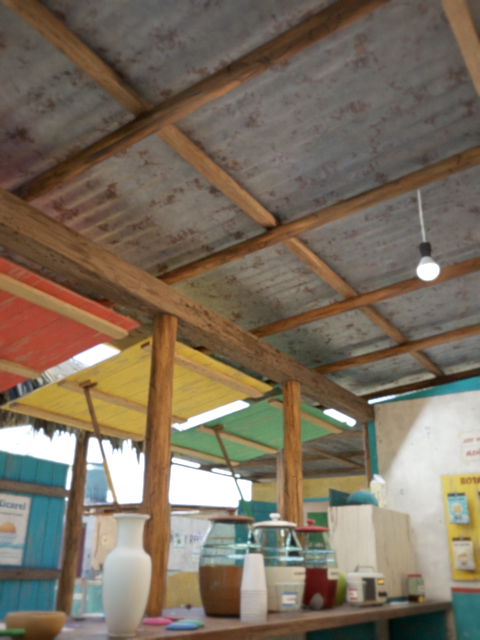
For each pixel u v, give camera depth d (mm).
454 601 3709
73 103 1858
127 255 2674
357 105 1929
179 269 2651
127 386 3186
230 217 2433
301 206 2414
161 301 2528
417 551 3924
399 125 2014
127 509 13473
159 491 2320
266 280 2959
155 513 2284
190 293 3031
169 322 2584
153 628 1774
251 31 1648
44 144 2018
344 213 2280
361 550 3386
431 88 1883
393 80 1843
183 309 2650
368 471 4299
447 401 4132
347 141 2085
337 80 1821
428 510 3969
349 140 2081
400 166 2218
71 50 1621
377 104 1916
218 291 3028
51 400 3212
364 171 2223
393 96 1890
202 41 1675
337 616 2421
